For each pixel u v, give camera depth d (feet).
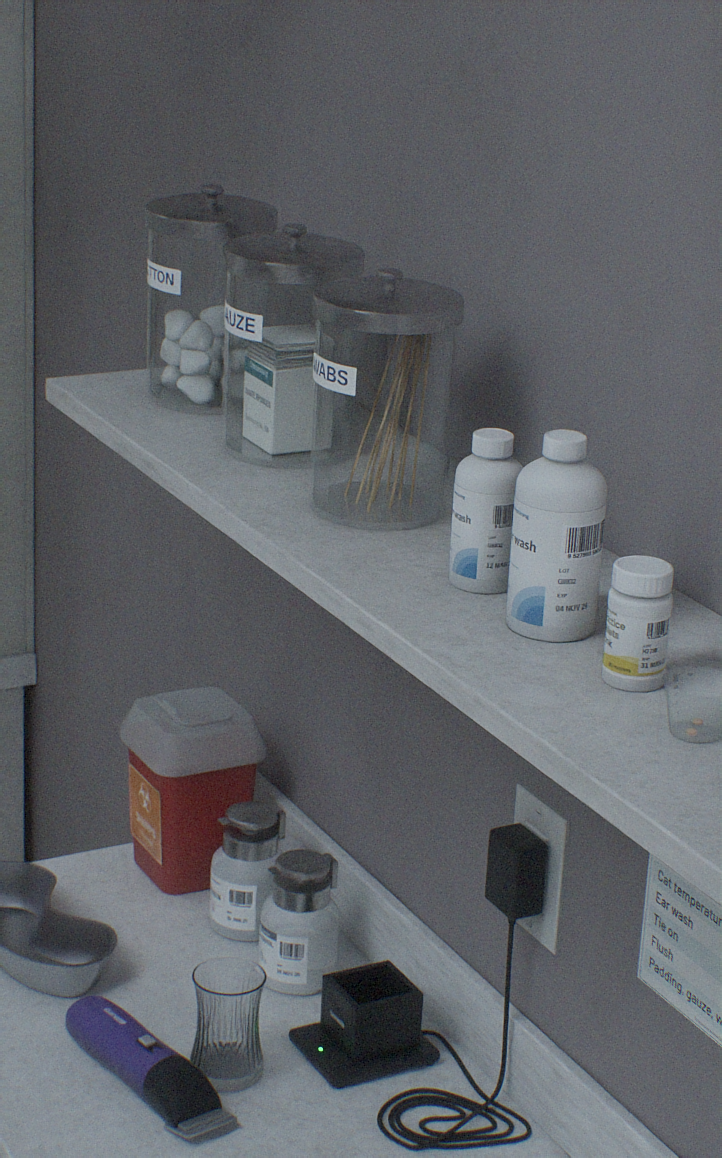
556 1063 5.970
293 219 6.773
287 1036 6.435
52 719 9.116
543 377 5.705
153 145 7.581
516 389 5.821
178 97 7.365
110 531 8.333
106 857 7.351
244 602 7.405
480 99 5.799
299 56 6.614
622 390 5.416
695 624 5.121
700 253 5.089
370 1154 5.939
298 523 5.607
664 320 5.237
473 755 6.241
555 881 5.920
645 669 4.739
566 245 5.545
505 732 4.636
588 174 5.427
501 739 4.653
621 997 5.747
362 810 6.860
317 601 5.298
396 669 6.564
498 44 5.695
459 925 6.428
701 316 5.114
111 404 6.437
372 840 6.827
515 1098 6.180
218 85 7.100
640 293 5.305
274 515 5.652
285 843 7.250
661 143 5.163
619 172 5.317
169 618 7.958
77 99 8.099
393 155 6.215
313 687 7.044
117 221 7.922
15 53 8.354
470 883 6.344
